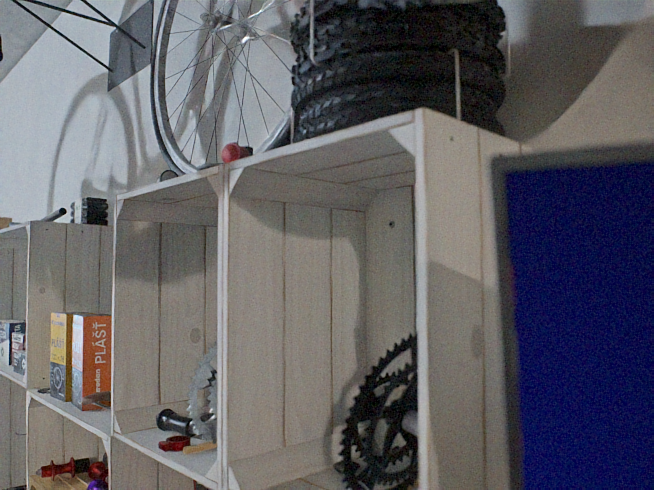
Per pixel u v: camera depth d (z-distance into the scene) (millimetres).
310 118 644
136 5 1650
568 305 283
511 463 317
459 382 510
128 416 970
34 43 2494
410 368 611
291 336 780
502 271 295
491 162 285
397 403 639
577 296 280
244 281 729
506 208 286
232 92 1230
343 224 866
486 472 536
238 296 721
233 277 717
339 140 571
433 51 571
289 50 1087
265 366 746
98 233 1527
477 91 610
